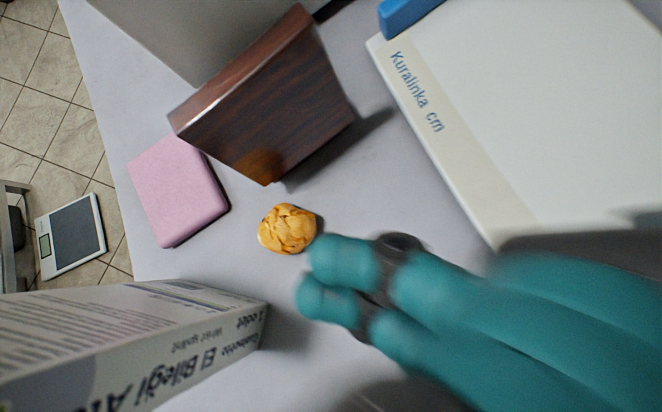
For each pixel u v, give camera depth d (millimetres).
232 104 179
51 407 131
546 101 233
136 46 394
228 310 233
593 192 215
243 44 307
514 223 223
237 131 197
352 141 287
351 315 72
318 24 322
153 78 378
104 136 383
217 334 216
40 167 1698
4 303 187
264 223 268
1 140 1805
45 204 1640
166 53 290
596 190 215
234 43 303
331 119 235
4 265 1453
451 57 260
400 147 272
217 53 306
